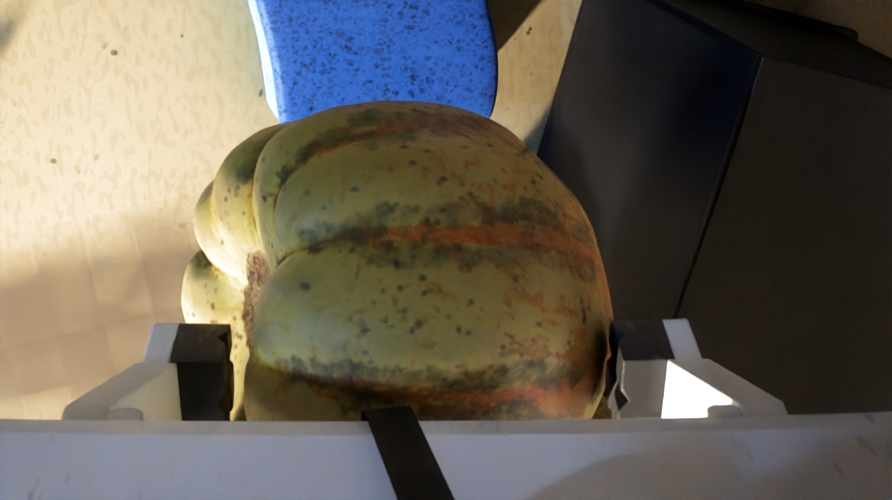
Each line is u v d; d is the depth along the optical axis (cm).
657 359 25.3
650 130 39.1
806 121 34.9
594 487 20.7
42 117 43.0
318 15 40.4
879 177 36.0
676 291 36.6
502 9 44.1
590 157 42.4
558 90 45.2
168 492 21.2
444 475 21.2
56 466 21.9
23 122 42.9
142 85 43.1
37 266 44.7
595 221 41.6
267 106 44.0
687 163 37.0
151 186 44.4
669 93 38.3
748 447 21.2
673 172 37.6
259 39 42.3
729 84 35.4
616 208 40.4
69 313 45.5
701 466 20.9
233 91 43.7
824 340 37.6
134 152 43.9
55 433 22.7
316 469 21.5
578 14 44.5
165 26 42.5
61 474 21.7
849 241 36.6
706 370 24.8
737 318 36.8
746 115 34.6
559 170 44.3
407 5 40.7
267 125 44.3
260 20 40.7
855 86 34.8
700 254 35.9
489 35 41.5
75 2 41.8
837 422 21.6
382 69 41.3
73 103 42.9
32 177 43.6
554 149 44.9
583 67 43.6
